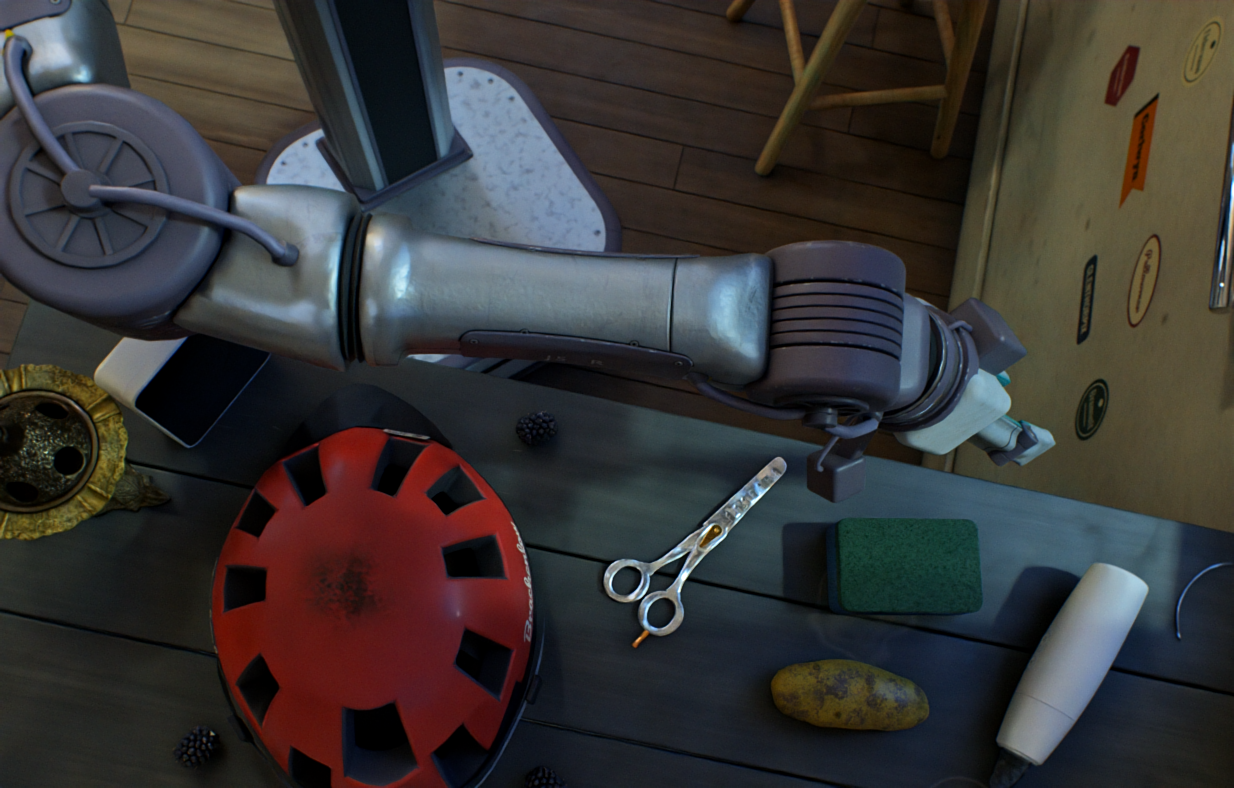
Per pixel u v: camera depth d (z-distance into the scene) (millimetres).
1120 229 1240
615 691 715
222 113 1800
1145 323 1129
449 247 454
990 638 735
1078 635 694
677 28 1875
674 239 1798
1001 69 1805
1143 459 1068
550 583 726
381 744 701
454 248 455
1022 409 1408
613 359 476
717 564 735
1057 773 720
